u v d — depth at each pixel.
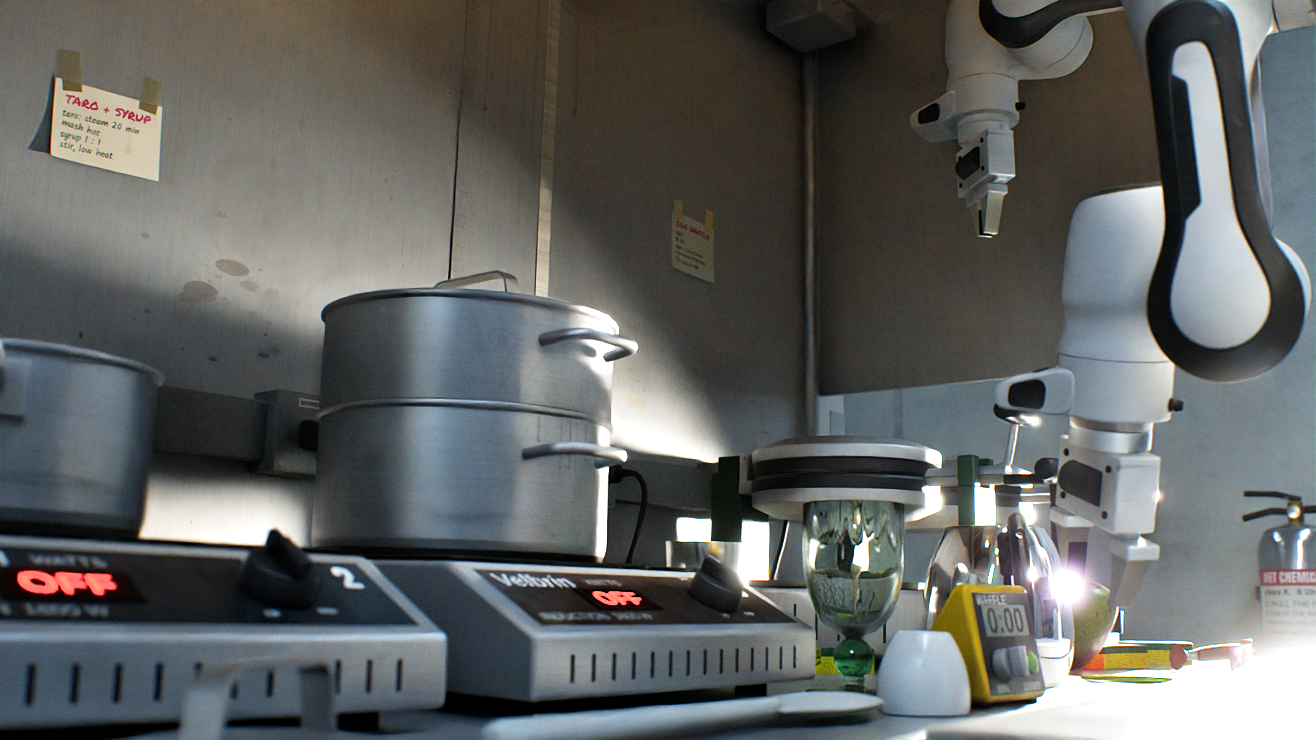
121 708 0.530
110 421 0.712
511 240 1.539
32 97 1.075
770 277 1.998
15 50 1.066
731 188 1.936
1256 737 0.473
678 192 1.825
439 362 0.920
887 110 2.074
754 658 0.899
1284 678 0.825
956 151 1.974
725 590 0.914
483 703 0.843
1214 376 0.784
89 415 0.698
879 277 2.033
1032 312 1.844
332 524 0.935
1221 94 0.768
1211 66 0.775
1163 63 0.791
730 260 1.913
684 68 1.870
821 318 2.097
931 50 2.035
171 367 1.159
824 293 2.101
